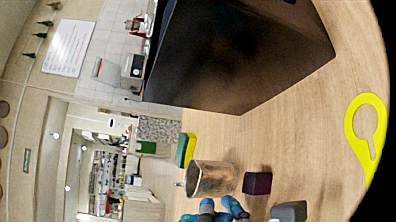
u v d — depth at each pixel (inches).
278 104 8.37
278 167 7.39
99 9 122.22
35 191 80.64
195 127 19.37
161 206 147.44
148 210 144.13
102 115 267.63
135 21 104.83
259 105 9.92
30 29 106.86
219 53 6.20
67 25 113.16
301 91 6.94
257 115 9.94
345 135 4.33
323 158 5.07
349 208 3.15
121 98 106.41
